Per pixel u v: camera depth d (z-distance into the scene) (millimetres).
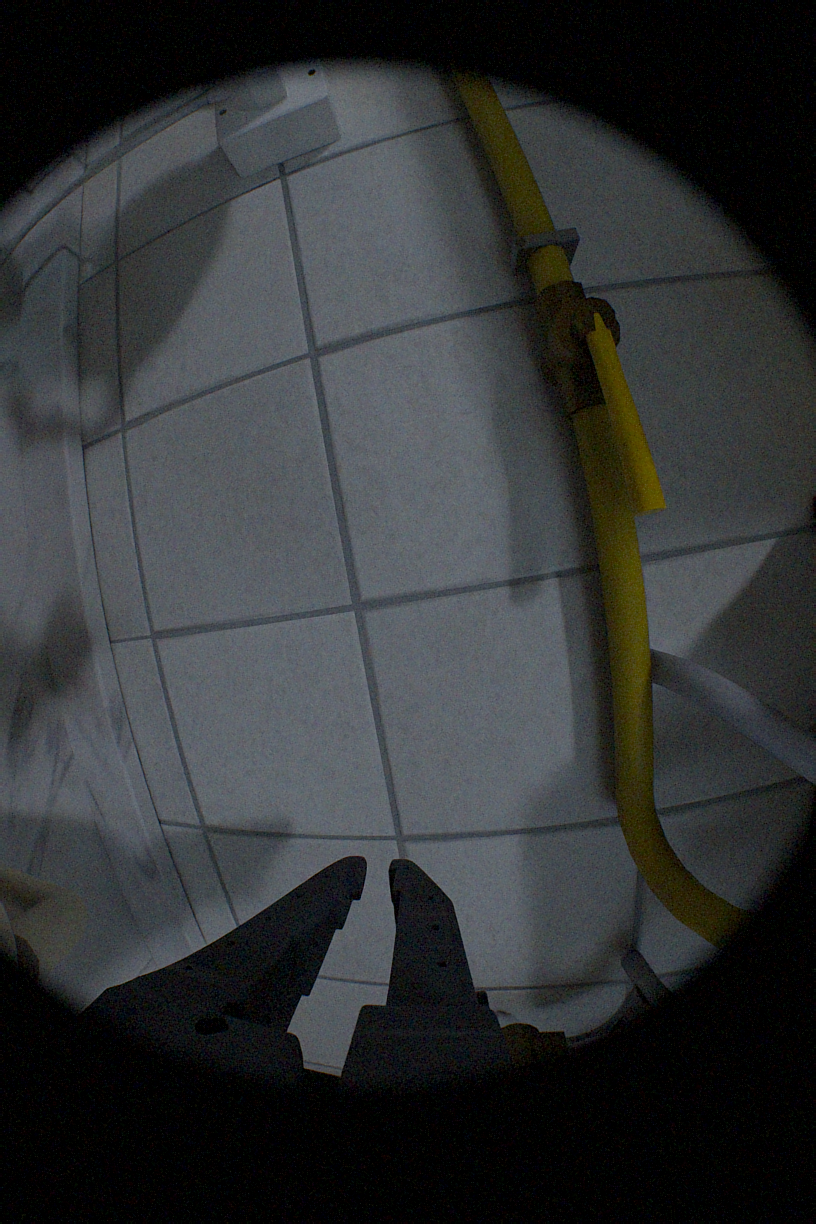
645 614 163
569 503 192
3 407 246
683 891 134
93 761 261
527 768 206
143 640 263
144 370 249
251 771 249
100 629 260
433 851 223
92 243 257
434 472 208
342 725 230
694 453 173
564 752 201
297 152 207
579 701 197
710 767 180
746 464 166
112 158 192
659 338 172
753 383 161
